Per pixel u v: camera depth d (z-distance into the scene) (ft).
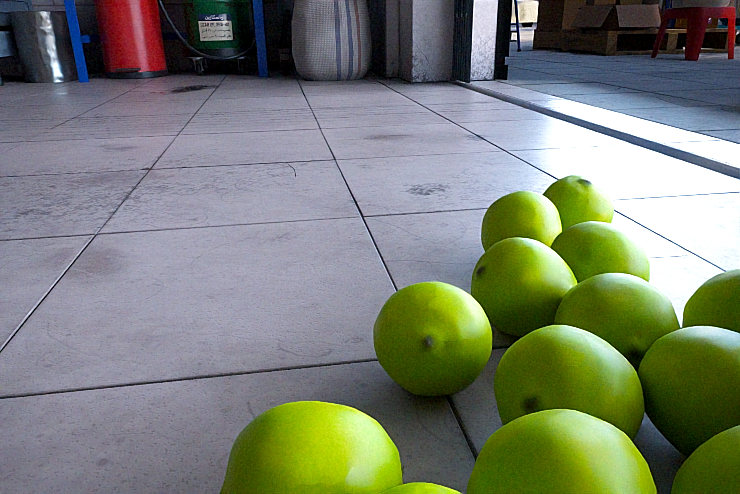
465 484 0.905
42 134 3.912
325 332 1.355
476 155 3.085
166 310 1.473
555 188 1.692
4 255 1.848
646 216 2.100
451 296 1.038
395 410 1.079
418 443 0.994
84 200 2.413
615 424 0.825
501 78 6.981
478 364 1.025
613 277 1.097
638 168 2.763
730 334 0.895
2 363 1.252
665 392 0.886
